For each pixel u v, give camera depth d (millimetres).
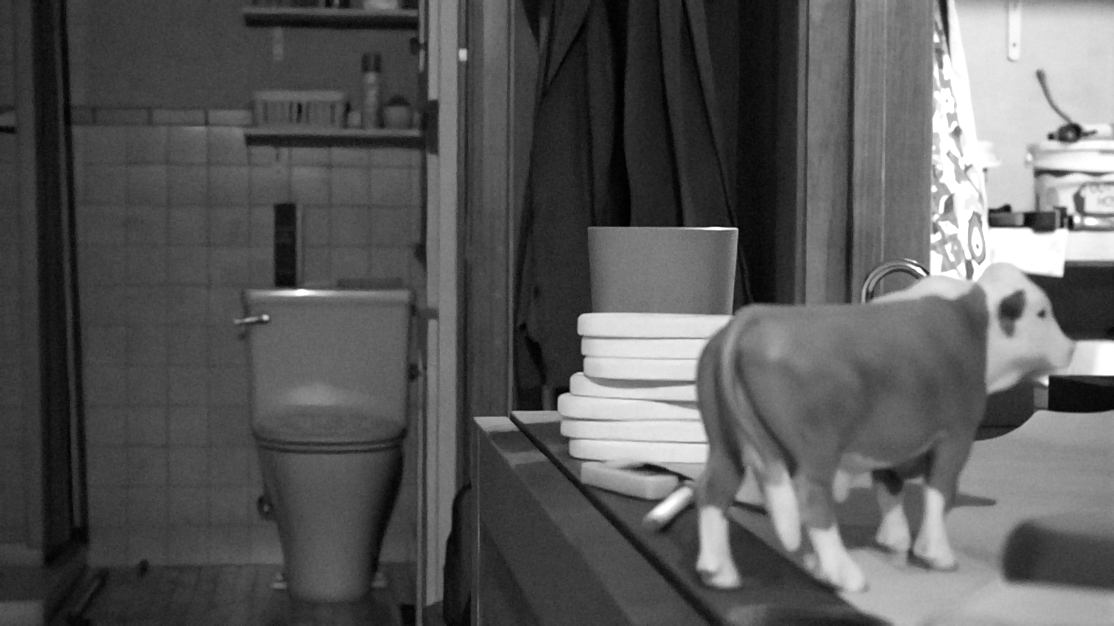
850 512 616
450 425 3456
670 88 2022
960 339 512
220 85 5341
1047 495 659
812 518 474
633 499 649
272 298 5167
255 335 5177
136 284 5334
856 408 473
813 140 1910
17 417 5311
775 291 1971
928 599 475
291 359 5192
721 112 2302
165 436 5360
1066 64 3862
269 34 5351
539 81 2724
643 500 647
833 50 1908
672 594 496
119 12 5301
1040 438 832
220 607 4798
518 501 731
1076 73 3865
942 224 2123
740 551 546
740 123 2198
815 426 467
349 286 5233
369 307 5206
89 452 5338
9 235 5289
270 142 5361
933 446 512
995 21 3841
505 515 782
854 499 646
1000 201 3857
